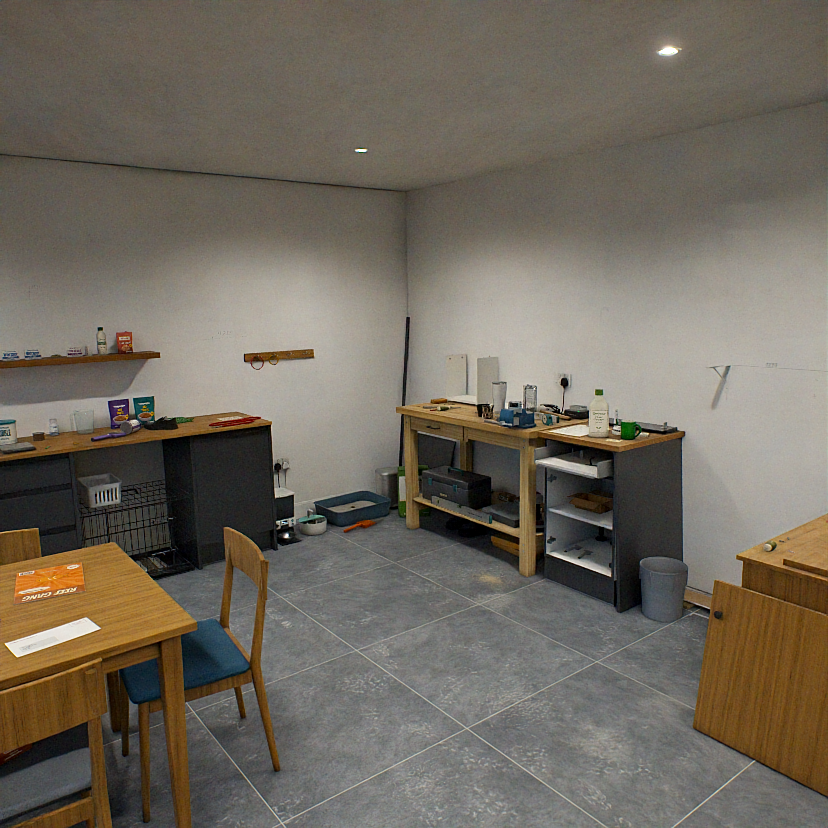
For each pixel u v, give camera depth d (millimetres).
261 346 5096
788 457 3509
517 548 4560
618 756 2569
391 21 2174
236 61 2509
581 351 4466
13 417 4181
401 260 5761
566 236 4456
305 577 4279
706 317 3769
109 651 1909
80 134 3545
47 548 3875
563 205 4446
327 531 5116
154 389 4666
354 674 3165
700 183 3710
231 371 4979
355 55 2472
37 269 4167
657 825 2233
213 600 3977
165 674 2046
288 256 5143
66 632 2002
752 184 3495
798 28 2300
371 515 5358
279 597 3999
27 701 1628
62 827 1772
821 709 2369
